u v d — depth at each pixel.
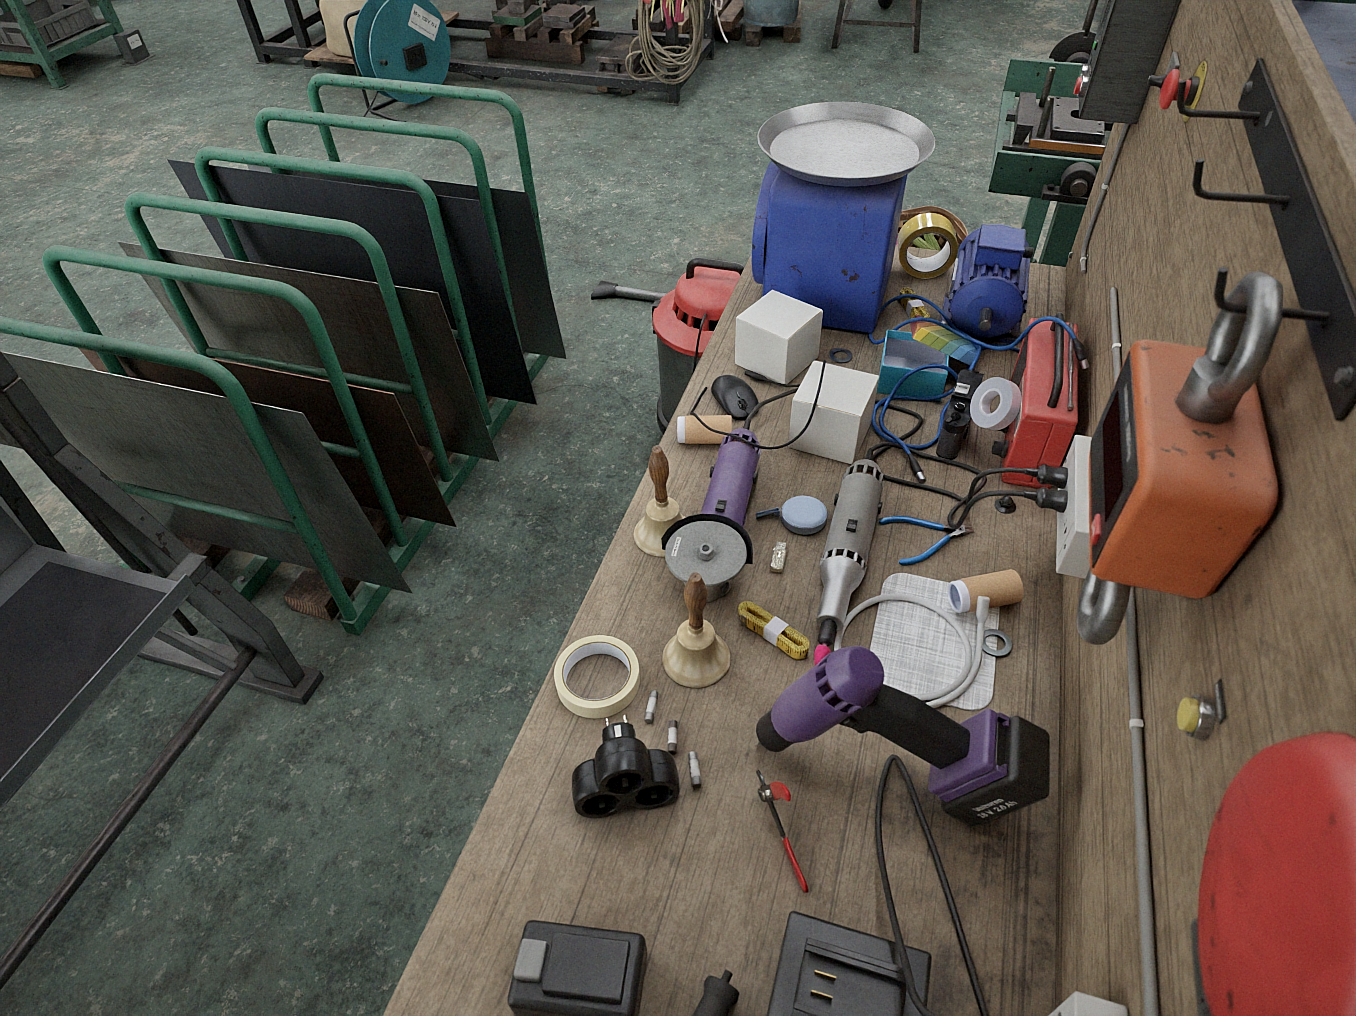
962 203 3.512
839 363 1.424
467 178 3.778
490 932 0.828
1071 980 0.741
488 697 1.982
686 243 3.350
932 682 1.002
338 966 1.597
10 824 1.802
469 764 1.869
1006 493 1.006
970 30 4.876
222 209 1.931
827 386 1.237
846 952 0.743
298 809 1.808
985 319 1.360
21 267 3.354
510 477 2.479
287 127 4.200
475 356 2.395
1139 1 1.122
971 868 0.858
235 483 1.918
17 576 1.607
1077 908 0.765
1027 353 1.224
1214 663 0.585
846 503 1.131
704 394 1.378
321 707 1.975
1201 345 0.748
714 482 1.163
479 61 4.741
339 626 2.131
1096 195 1.435
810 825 0.892
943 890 0.844
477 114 4.249
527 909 0.842
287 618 2.152
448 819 1.785
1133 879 0.649
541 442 2.579
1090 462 0.696
